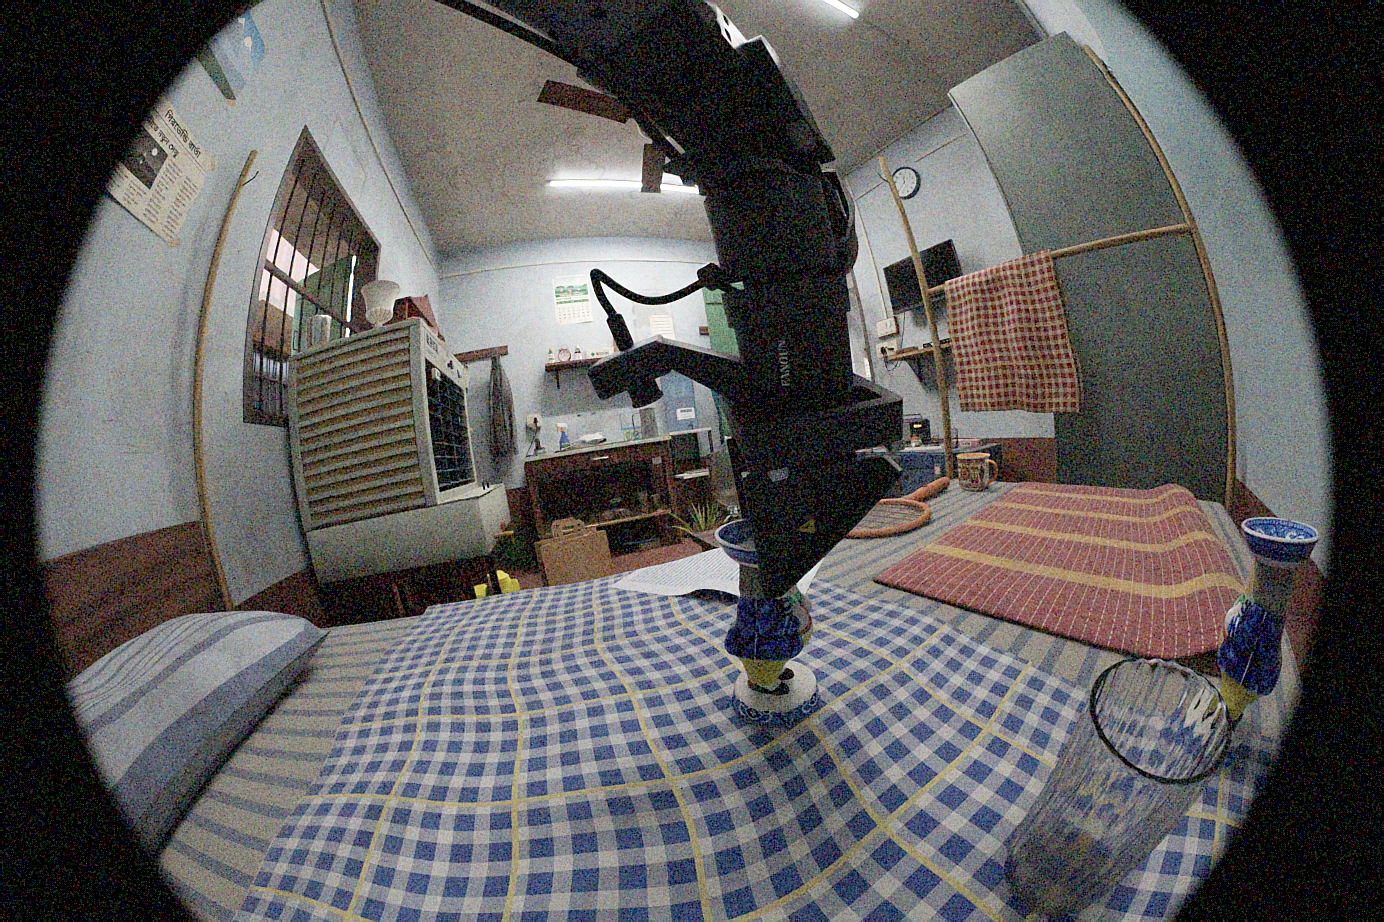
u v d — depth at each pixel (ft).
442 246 6.903
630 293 0.535
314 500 2.140
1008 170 1.705
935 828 0.322
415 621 1.384
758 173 0.344
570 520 4.845
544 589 1.729
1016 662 0.607
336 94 1.149
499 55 2.295
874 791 0.446
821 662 0.884
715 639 1.108
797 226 0.385
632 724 0.752
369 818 0.355
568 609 1.467
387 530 2.434
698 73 0.357
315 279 3.275
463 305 7.639
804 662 0.902
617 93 0.276
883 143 4.894
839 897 0.267
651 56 0.236
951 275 4.742
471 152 4.207
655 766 0.613
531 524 8.783
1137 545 0.737
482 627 1.325
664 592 1.543
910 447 5.935
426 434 2.522
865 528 1.864
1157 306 0.923
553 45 0.198
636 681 0.929
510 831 0.428
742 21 2.304
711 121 0.354
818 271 0.456
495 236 7.338
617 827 0.460
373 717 0.683
